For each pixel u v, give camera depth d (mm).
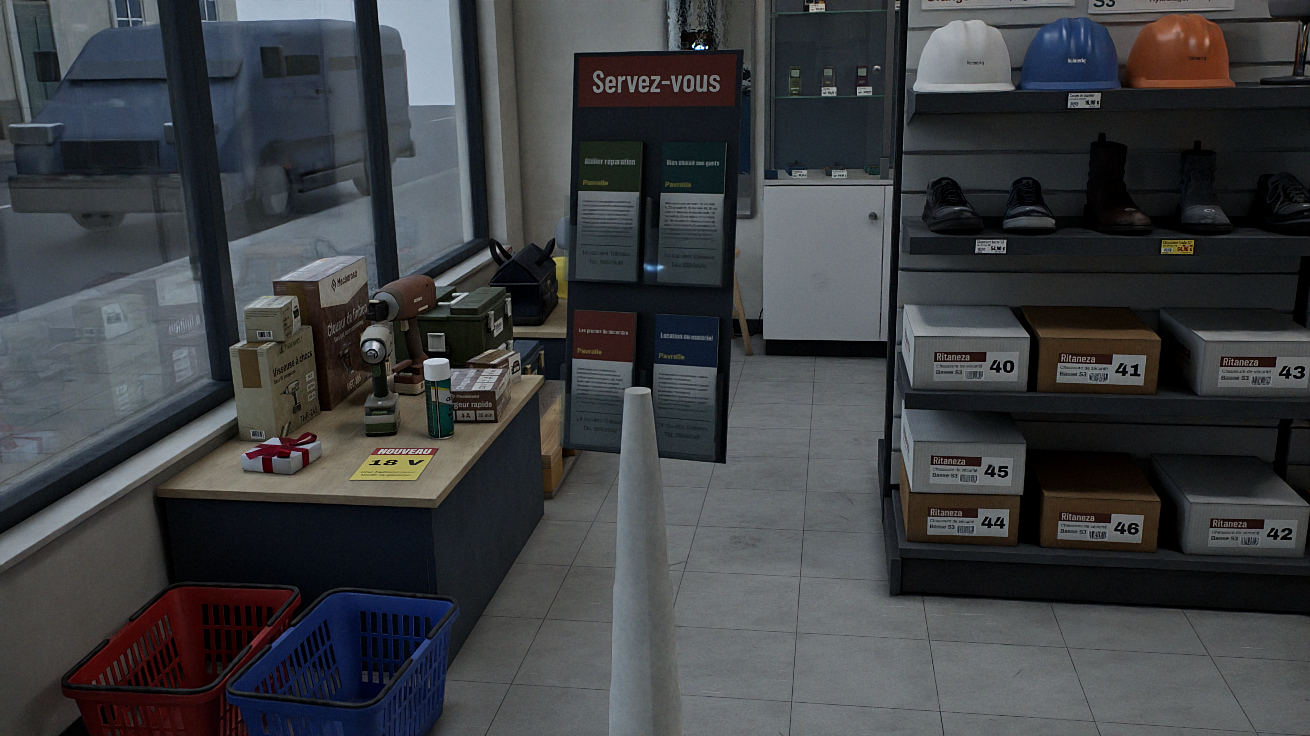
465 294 3699
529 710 2439
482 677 2570
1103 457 3061
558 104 5387
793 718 2388
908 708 2415
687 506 3492
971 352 2742
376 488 2518
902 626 2751
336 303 3097
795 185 5308
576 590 2970
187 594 2512
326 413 3047
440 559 2539
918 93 2631
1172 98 2552
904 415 3070
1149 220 2663
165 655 2452
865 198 4852
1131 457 3056
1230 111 2846
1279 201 2677
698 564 3102
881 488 3433
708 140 1764
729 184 1760
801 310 5021
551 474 3547
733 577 3022
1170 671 2533
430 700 2345
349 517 2509
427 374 2786
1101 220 2732
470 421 2940
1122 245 2642
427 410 2818
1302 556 2755
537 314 4462
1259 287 2945
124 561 2462
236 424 2913
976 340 2734
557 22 5288
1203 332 2718
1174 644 2644
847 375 4815
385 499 2473
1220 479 2893
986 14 2871
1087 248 2655
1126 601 2815
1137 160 2909
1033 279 3025
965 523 2857
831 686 2503
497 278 4430
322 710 2042
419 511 2479
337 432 2894
